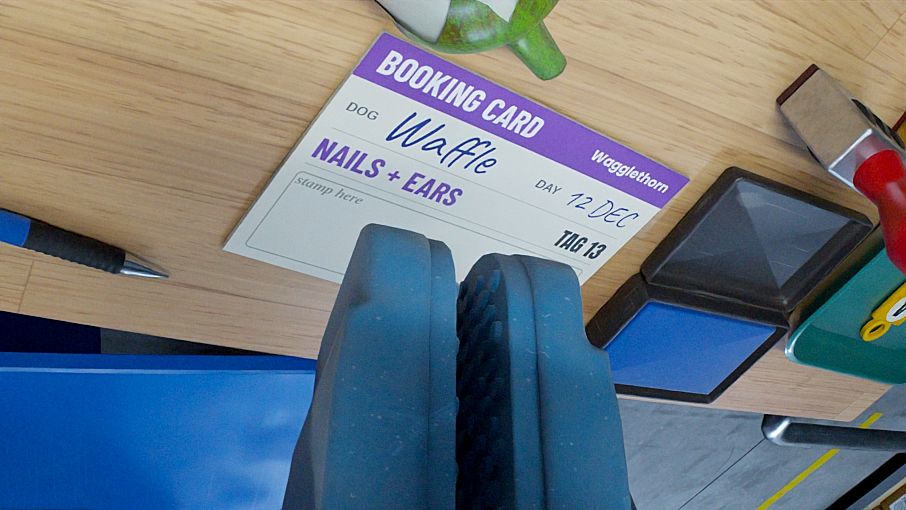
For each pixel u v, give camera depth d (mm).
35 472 472
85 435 457
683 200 357
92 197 287
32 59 245
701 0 287
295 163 295
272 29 259
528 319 111
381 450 93
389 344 102
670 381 428
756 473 2805
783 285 414
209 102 272
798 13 300
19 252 295
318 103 283
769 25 301
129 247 306
